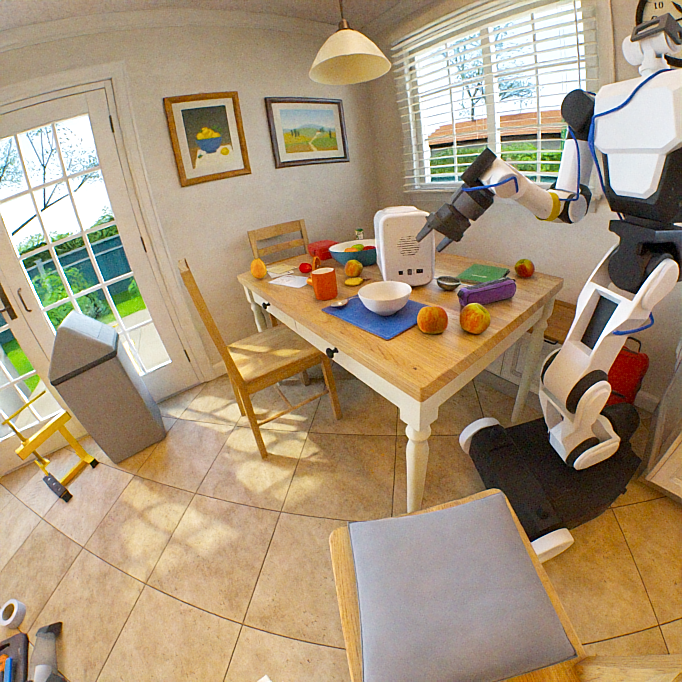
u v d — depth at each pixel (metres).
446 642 0.284
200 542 0.910
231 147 1.479
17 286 0.998
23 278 1.010
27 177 0.868
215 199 1.559
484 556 0.392
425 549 0.425
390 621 0.329
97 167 1.088
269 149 1.628
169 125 1.208
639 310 0.471
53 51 0.673
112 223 1.251
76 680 0.377
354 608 0.407
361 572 0.421
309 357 1.228
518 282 0.902
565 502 0.736
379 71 0.833
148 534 0.920
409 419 0.612
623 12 0.524
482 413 1.380
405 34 1.234
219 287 1.781
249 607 0.700
